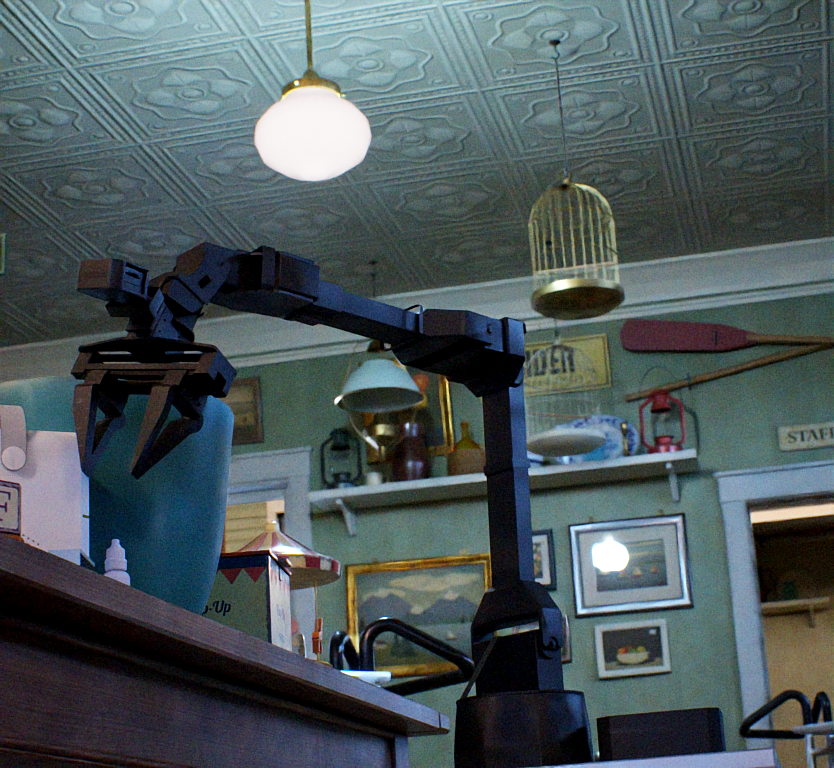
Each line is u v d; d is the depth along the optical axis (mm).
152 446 1401
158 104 5713
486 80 5687
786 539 11290
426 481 7218
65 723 1286
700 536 7182
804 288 7340
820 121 6138
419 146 6161
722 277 7420
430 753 7196
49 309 7580
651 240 7196
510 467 1680
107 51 5335
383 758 2215
